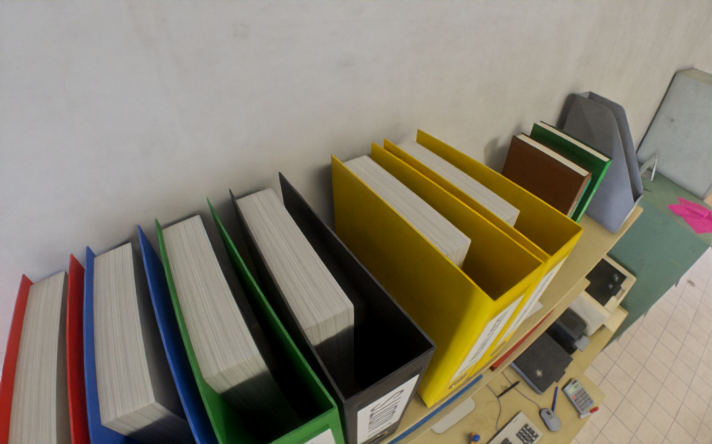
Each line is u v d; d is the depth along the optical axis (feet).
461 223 1.103
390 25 1.139
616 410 5.680
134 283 0.855
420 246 0.975
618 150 2.037
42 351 0.665
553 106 2.234
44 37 0.582
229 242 0.943
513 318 1.118
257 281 1.616
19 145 0.681
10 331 0.657
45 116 0.689
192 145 1.023
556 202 1.757
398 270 1.163
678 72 4.065
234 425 0.707
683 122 4.316
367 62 1.197
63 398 0.610
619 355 6.652
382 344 0.978
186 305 0.808
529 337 2.915
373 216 1.172
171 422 0.701
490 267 1.062
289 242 0.984
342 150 1.411
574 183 1.605
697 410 5.312
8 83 0.584
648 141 5.027
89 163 0.843
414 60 1.307
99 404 0.589
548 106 2.189
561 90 2.161
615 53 2.345
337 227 1.542
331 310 0.810
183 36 0.797
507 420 3.806
